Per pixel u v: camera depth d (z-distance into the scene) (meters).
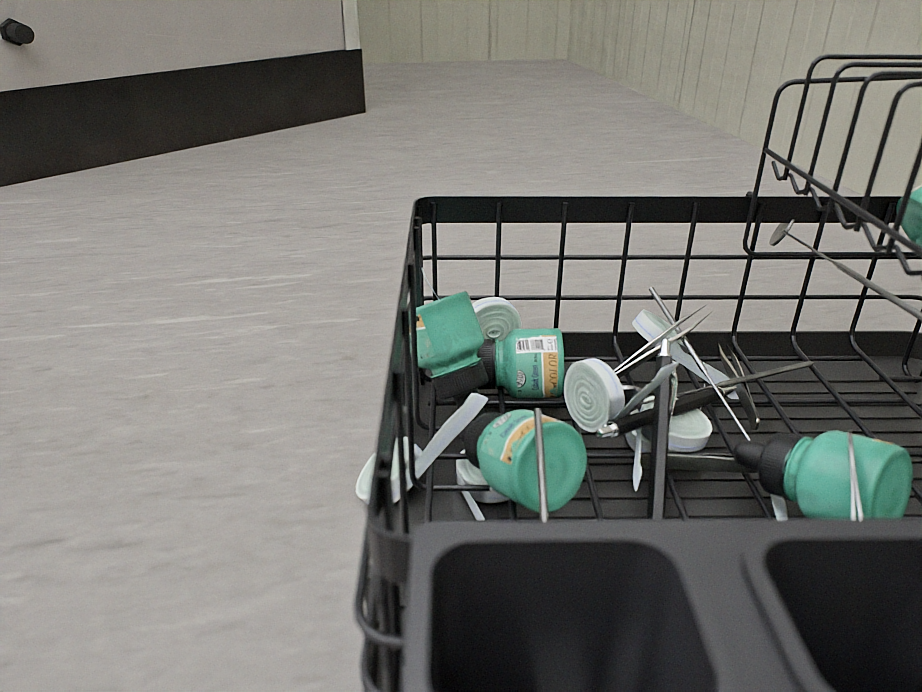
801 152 1.130
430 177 1.070
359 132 1.323
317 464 0.479
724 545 0.209
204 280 0.740
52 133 1.044
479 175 1.081
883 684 0.242
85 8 1.026
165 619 0.369
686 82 1.471
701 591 0.191
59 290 0.716
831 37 1.041
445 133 1.319
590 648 0.232
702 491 0.449
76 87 1.048
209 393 0.554
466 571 0.212
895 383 0.565
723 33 1.320
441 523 0.217
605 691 0.242
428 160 1.154
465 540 0.206
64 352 0.608
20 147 1.019
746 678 0.171
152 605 0.377
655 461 0.413
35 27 0.987
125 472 0.471
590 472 0.425
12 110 0.996
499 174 1.086
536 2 2.090
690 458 0.424
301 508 0.442
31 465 0.477
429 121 1.408
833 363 0.592
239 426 0.517
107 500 0.447
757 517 0.431
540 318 0.669
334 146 1.230
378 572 0.228
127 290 0.717
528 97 1.635
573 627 0.226
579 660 0.235
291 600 0.380
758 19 1.210
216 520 0.432
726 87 1.326
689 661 0.188
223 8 1.180
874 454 0.346
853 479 0.334
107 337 0.632
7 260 0.783
